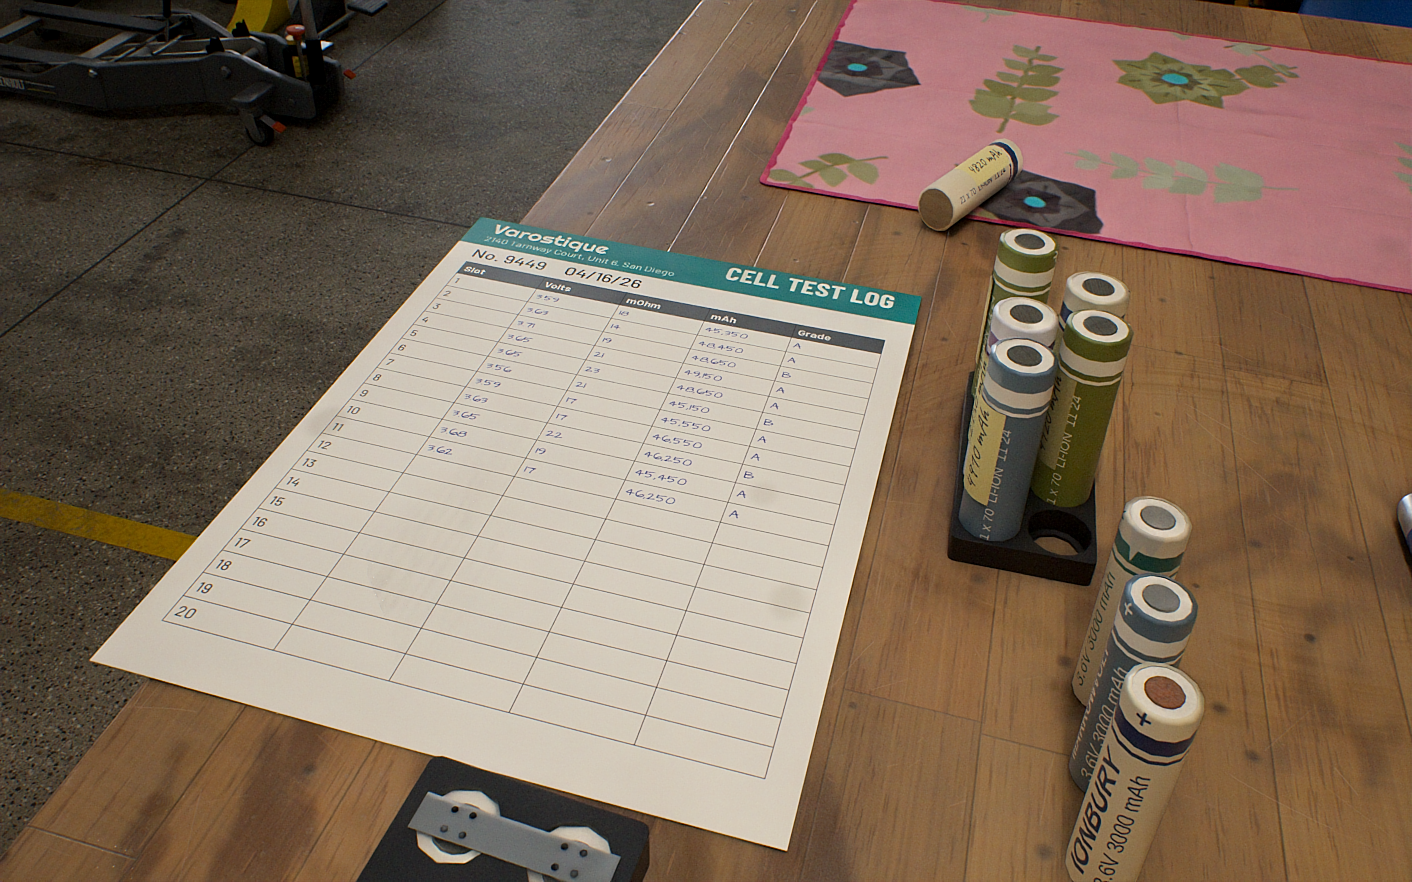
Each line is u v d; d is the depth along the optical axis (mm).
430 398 453
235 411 1934
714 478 424
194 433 1887
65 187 2489
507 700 344
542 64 3103
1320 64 759
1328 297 539
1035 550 388
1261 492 431
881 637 369
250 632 360
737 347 488
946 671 360
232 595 371
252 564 382
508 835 226
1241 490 431
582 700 345
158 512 1744
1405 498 415
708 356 482
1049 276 416
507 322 495
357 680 347
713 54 734
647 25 3351
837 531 405
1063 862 311
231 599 370
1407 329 521
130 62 2670
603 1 3487
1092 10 825
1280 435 458
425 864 221
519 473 422
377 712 339
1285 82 733
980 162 577
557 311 503
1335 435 459
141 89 2696
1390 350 507
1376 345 510
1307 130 678
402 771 325
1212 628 378
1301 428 462
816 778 328
